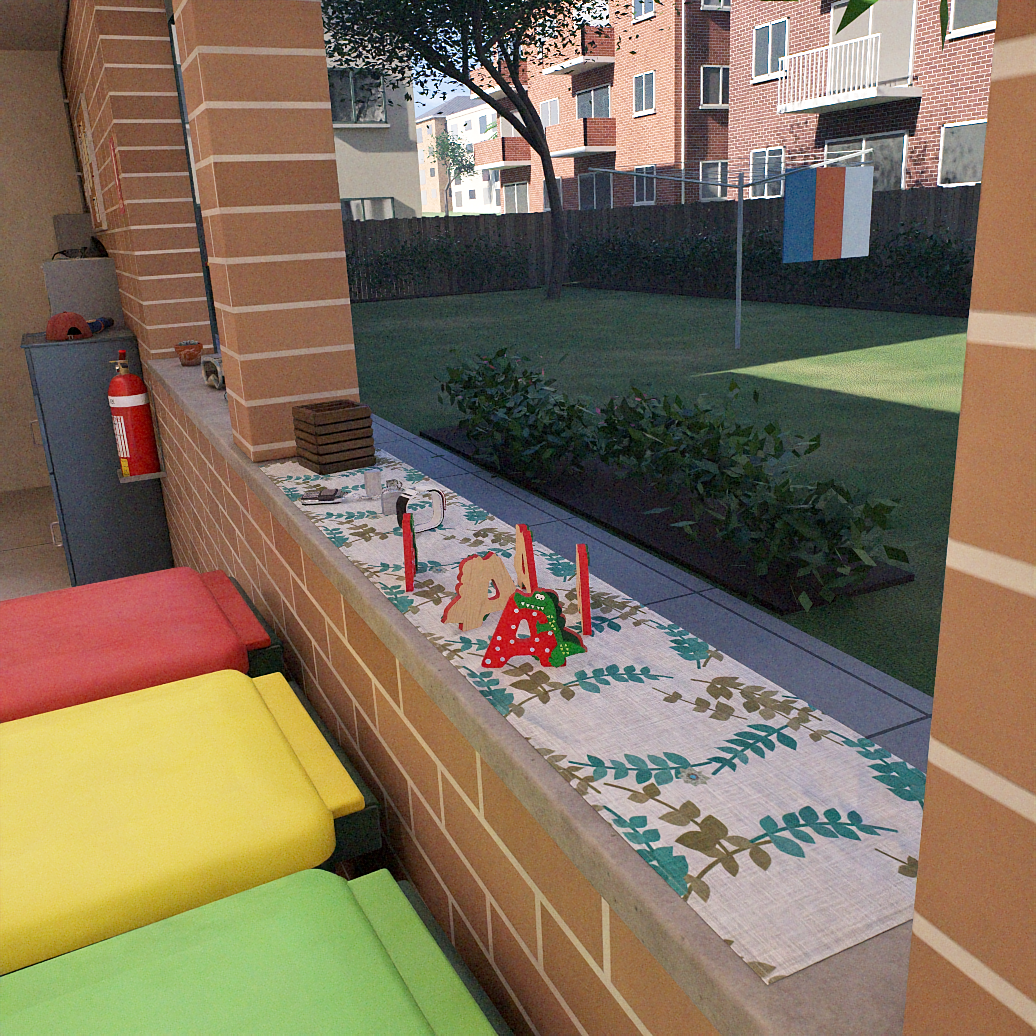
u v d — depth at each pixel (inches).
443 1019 32.10
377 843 46.32
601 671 36.11
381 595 44.74
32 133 226.50
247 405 70.58
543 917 32.87
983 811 14.77
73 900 38.49
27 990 33.13
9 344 235.44
